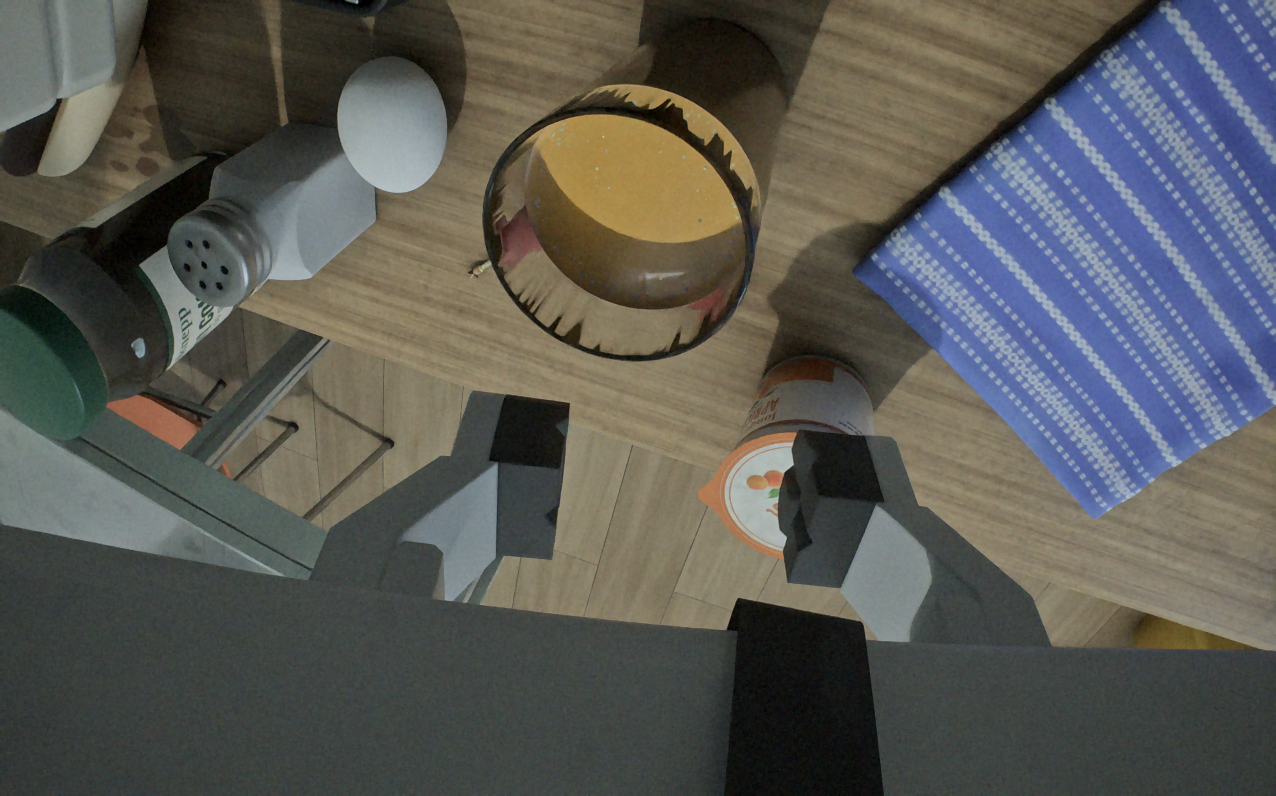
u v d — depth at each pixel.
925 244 0.304
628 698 0.070
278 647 0.069
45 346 0.268
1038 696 0.073
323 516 2.067
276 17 0.330
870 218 0.317
